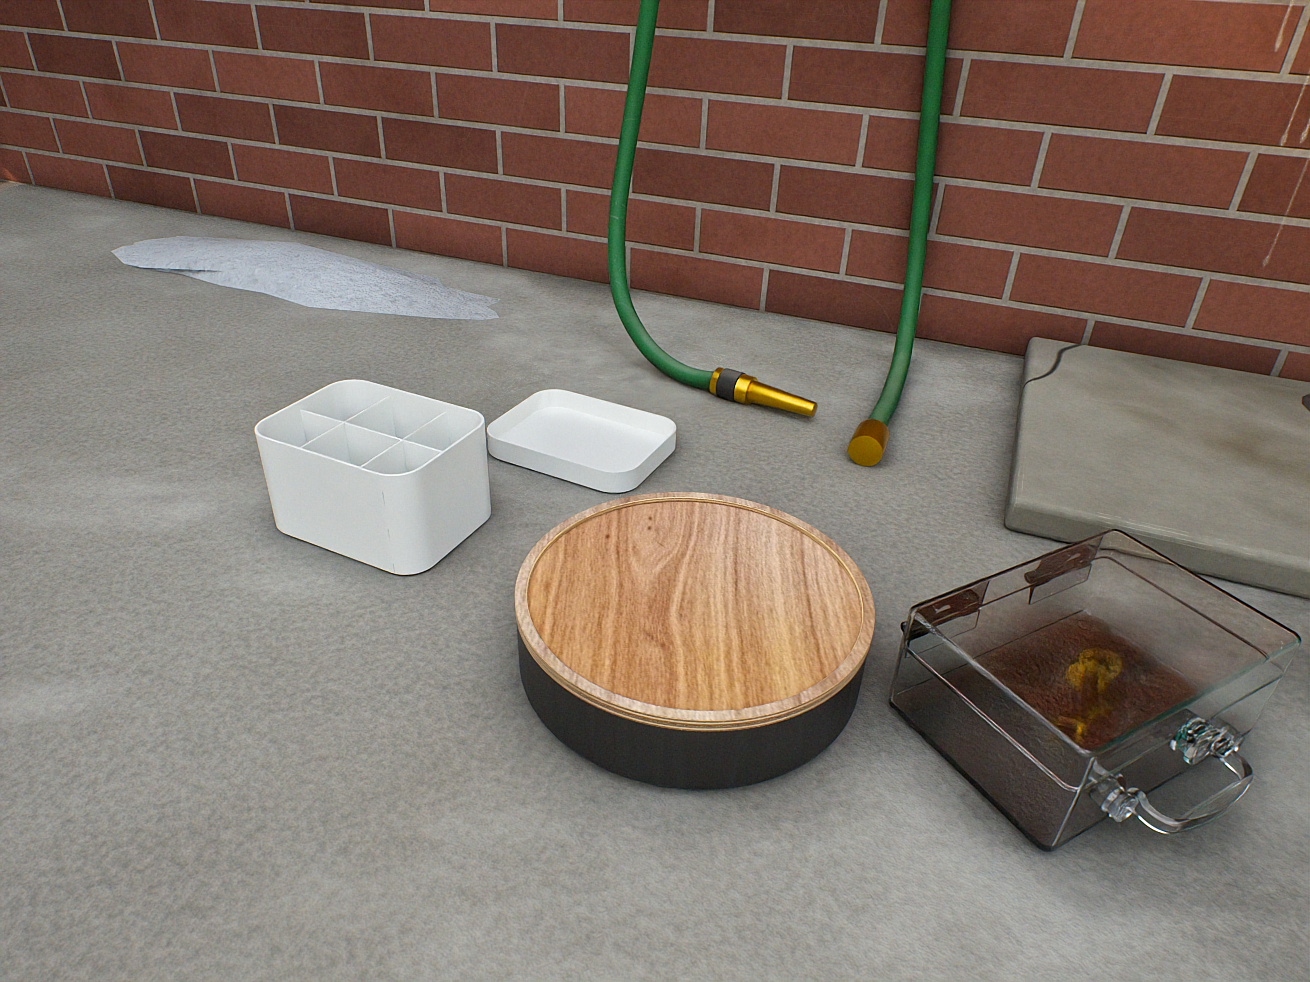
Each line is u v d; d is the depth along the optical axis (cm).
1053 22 93.9
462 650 63.3
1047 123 98.5
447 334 112.4
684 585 60.5
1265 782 55.5
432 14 120.1
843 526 78.3
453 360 105.7
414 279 124.9
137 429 89.0
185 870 47.9
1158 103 93.8
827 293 117.5
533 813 51.8
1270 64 88.7
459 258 137.3
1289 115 90.0
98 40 144.1
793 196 113.1
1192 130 93.7
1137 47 92.2
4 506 76.7
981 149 102.3
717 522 67.2
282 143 139.8
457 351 108.0
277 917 45.8
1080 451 84.2
